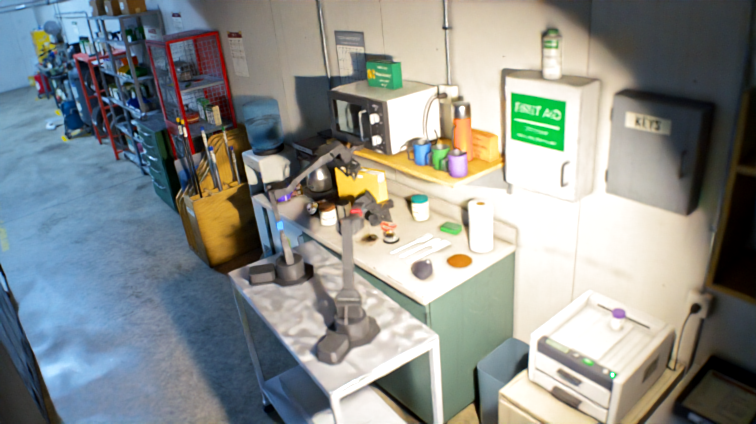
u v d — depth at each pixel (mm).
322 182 3194
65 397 3118
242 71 4333
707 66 1605
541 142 2062
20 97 13624
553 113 1970
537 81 1977
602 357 1868
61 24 11266
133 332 3694
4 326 2755
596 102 1940
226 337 3569
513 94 2087
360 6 2861
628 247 2076
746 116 1320
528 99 2038
